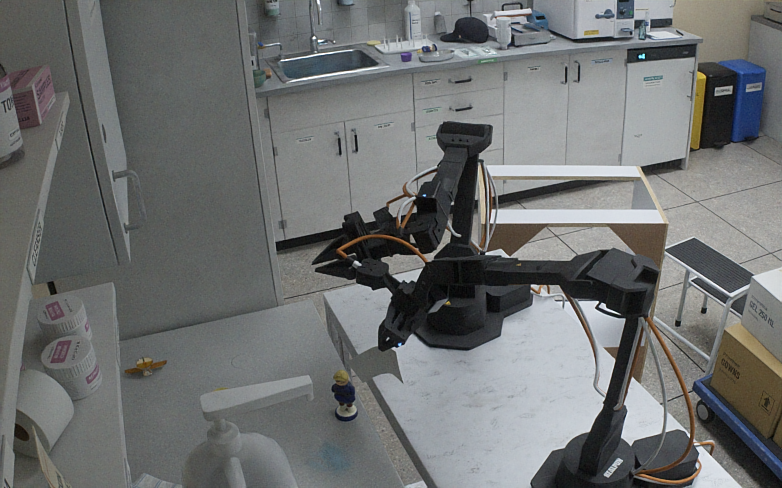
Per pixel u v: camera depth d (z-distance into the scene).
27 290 0.473
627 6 3.783
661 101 4.117
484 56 3.610
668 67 4.021
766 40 4.689
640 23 4.109
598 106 3.981
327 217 3.741
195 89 1.476
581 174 2.530
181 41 1.418
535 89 3.796
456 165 1.401
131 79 1.417
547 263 1.059
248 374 1.547
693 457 1.140
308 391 0.954
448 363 1.507
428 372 1.485
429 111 3.653
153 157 1.512
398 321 1.216
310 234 3.828
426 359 1.523
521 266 1.079
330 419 1.415
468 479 1.221
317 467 1.300
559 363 1.481
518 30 3.776
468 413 1.371
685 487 1.147
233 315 1.760
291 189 3.601
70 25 0.879
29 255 0.498
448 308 1.548
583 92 3.904
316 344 1.631
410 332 1.211
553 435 1.300
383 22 3.954
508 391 1.418
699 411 2.504
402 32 4.018
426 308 1.200
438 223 1.300
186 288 1.683
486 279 1.117
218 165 1.573
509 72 3.698
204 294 1.707
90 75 0.931
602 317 2.782
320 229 3.760
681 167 4.469
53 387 0.716
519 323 1.612
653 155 4.285
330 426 1.397
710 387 2.433
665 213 3.947
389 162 3.713
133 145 1.484
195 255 1.653
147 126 1.476
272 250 1.717
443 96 3.640
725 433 2.438
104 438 0.741
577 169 2.567
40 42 0.873
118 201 1.068
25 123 0.755
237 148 1.570
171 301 1.685
